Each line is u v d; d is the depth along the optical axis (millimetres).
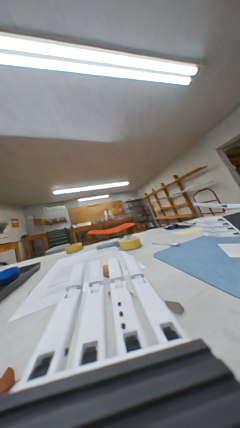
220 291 162
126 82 875
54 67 677
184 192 2457
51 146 1375
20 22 544
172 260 281
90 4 535
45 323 168
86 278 282
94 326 54
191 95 1087
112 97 962
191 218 2532
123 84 884
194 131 1645
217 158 1713
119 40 661
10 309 219
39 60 641
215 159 1750
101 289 81
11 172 1739
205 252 288
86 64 715
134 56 723
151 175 3253
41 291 263
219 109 1329
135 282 85
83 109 1013
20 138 1178
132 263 108
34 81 763
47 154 1501
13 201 3083
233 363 90
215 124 1584
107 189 3786
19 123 1022
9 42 561
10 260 2675
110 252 465
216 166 1766
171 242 435
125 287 80
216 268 213
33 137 1197
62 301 73
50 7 523
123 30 628
